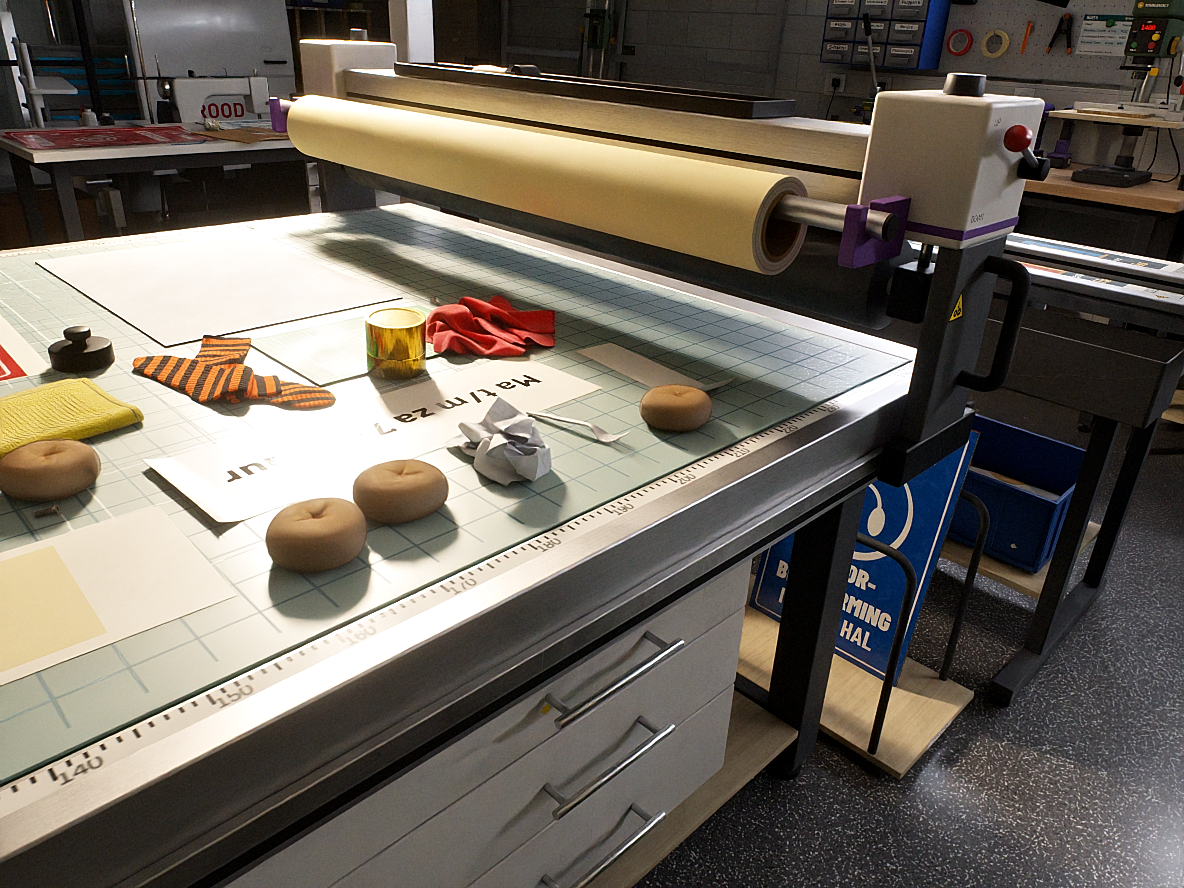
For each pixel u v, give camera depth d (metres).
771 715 1.655
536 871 1.046
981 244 1.086
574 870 1.114
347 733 0.648
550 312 1.399
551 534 0.824
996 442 2.352
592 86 1.416
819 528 1.461
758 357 1.301
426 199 1.855
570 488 0.908
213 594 0.716
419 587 0.739
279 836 0.633
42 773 0.543
